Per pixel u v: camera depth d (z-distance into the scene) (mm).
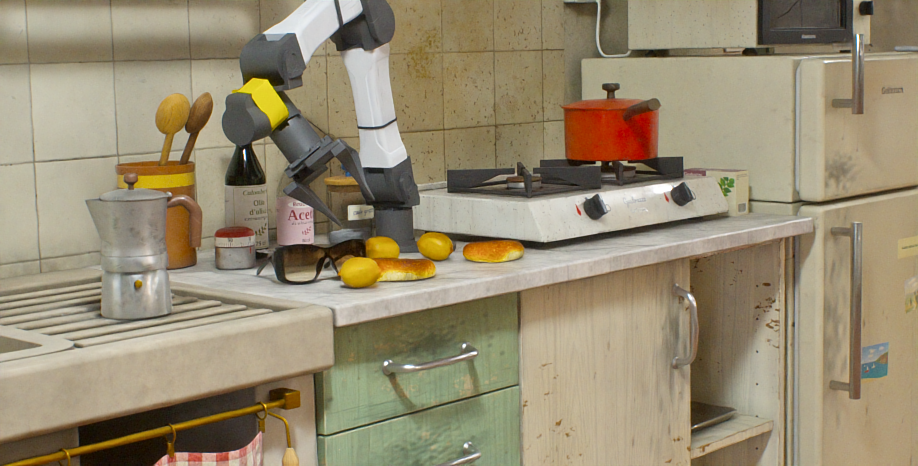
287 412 1974
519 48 3097
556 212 2485
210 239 2556
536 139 3155
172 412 2070
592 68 3185
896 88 3028
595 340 2425
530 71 3127
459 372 2196
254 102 2103
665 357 2569
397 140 2430
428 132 2920
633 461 2523
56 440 1718
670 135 3065
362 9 2311
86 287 2213
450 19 2944
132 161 2432
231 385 1847
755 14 2964
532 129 3144
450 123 2963
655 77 3076
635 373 2510
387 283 2142
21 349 1783
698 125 3015
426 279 2171
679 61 3031
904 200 3086
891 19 4549
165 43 2463
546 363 2339
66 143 2341
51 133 2321
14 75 2269
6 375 1623
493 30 3036
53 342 1758
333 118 2740
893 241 3063
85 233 2377
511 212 2477
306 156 2120
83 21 2348
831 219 2876
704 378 3003
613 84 2789
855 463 3010
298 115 2168
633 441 2519
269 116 2117
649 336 2532
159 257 1940
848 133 2901
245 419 1958
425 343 2139
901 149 3062
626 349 2487
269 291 2094
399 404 2110
